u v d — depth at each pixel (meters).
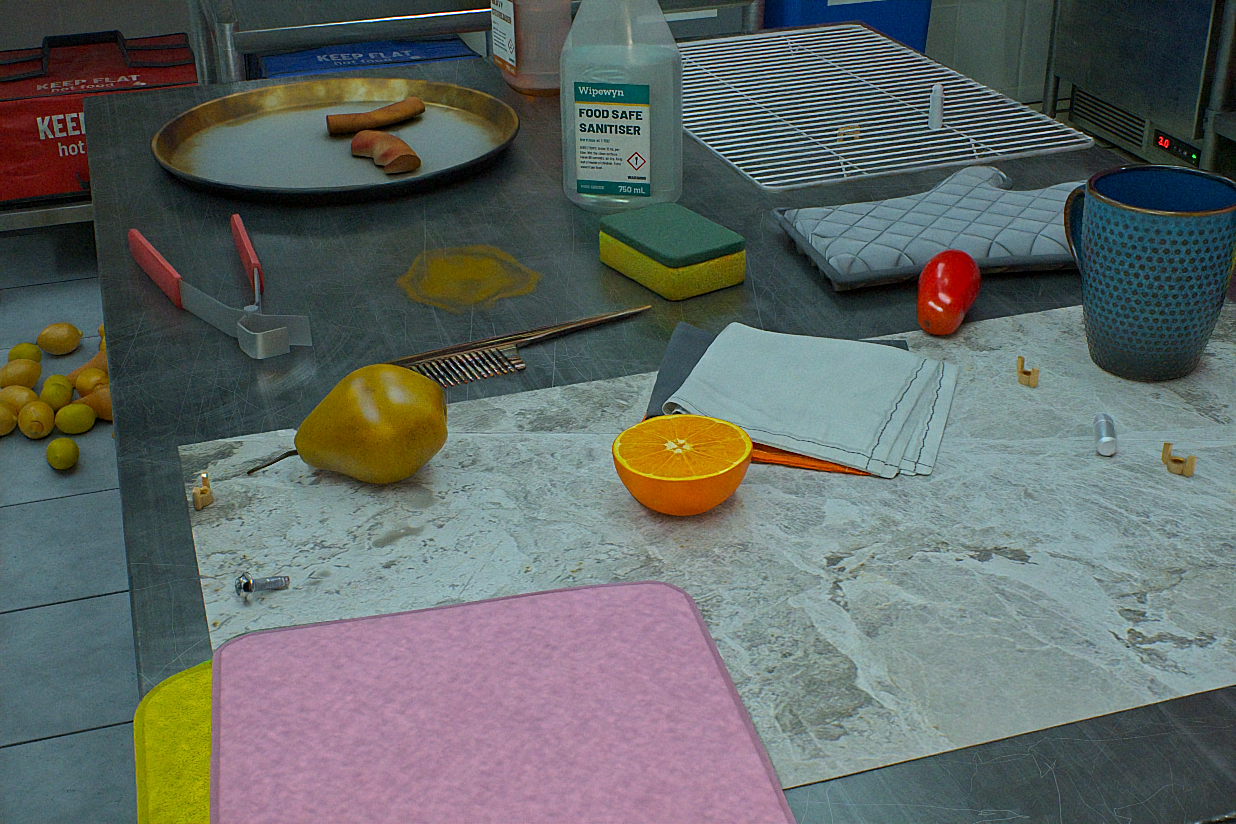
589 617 0.732
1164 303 0.917
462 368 0.983
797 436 0.878
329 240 1.187
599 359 0.998
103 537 2.541
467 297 1.086
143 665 0.723
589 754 0.646
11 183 3.278
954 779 0.645
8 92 3.290
